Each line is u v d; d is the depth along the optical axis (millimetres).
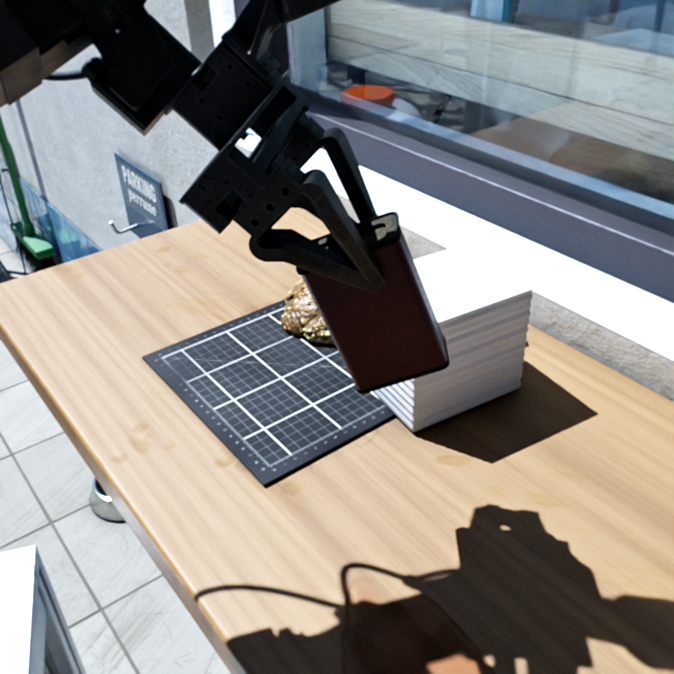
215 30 1143
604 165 1543
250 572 504
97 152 1672
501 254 805
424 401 598
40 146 2050
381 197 942
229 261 878
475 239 836
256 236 383
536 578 492
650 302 714
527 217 819
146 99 365
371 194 951
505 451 594
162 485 575
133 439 621
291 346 721
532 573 496
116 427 634
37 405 2145
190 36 1123
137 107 363
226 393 663
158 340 743
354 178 435
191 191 343
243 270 858
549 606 474
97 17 352
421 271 627
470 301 585
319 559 511
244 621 472
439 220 880
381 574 499
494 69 1010
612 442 599
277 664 447
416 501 553
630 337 666
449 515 540
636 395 647
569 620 465
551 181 842
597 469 574
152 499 563
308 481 573
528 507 544
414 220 883
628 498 548
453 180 893
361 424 622
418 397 592
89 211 1896
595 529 525
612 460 582
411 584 492
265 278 841
